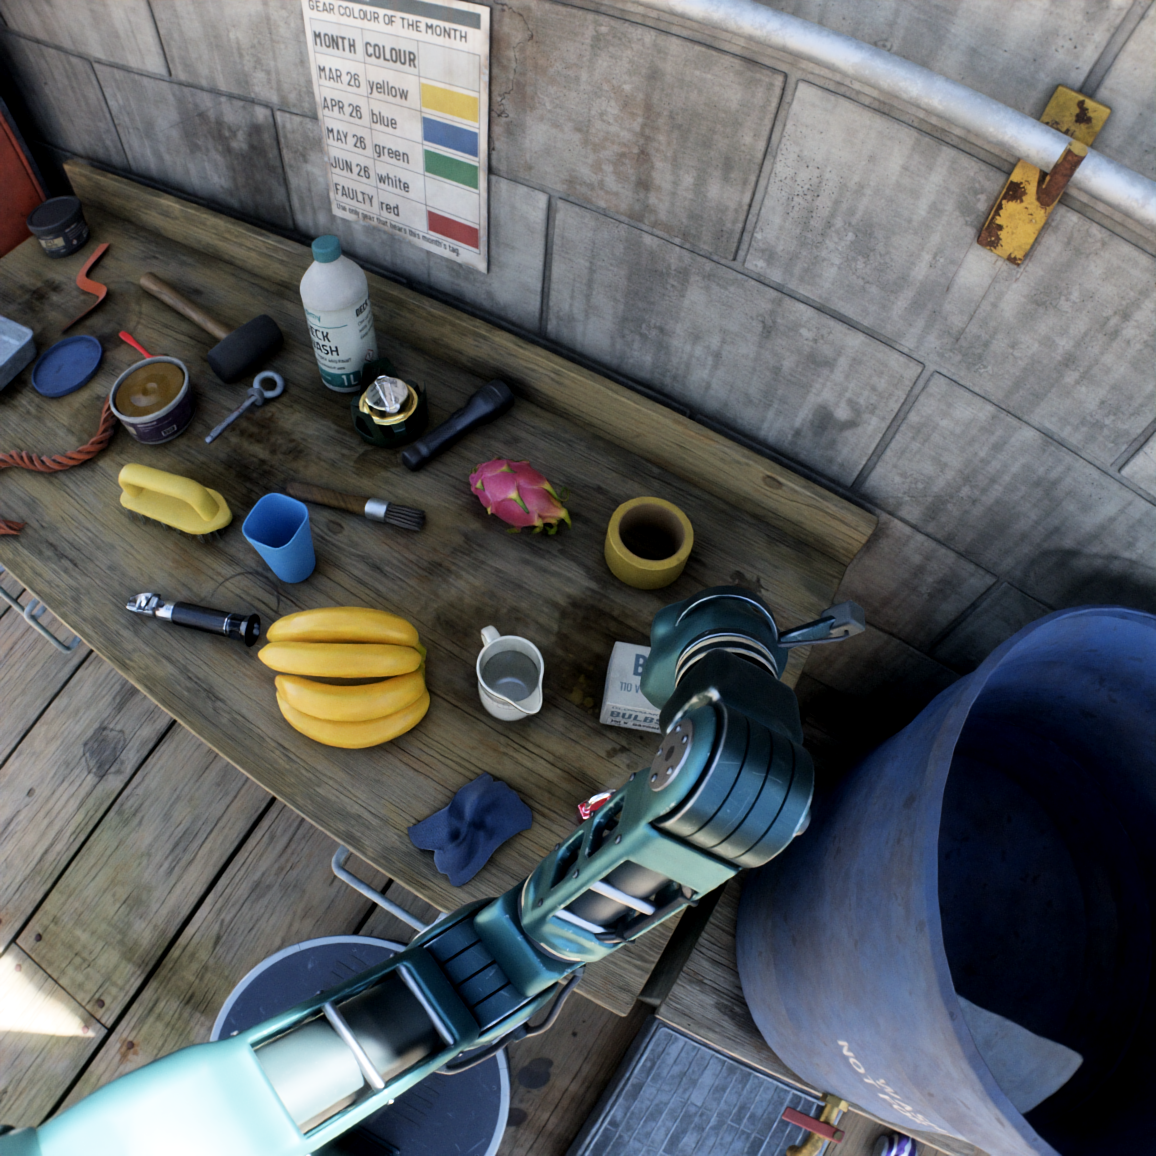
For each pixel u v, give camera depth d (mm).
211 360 959
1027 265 570
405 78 740
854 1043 681
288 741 766
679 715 384
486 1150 1049
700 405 936
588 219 795
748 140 626
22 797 1463
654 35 583
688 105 627
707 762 328
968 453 764
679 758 337
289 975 1159
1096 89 432
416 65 719
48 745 1530
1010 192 521
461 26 655
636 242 789
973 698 617
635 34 590
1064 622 696
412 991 422
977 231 574
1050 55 431
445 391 1015
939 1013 500
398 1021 400
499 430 990
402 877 712
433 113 766
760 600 463
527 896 443
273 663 739
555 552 907
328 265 833
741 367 853
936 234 600
